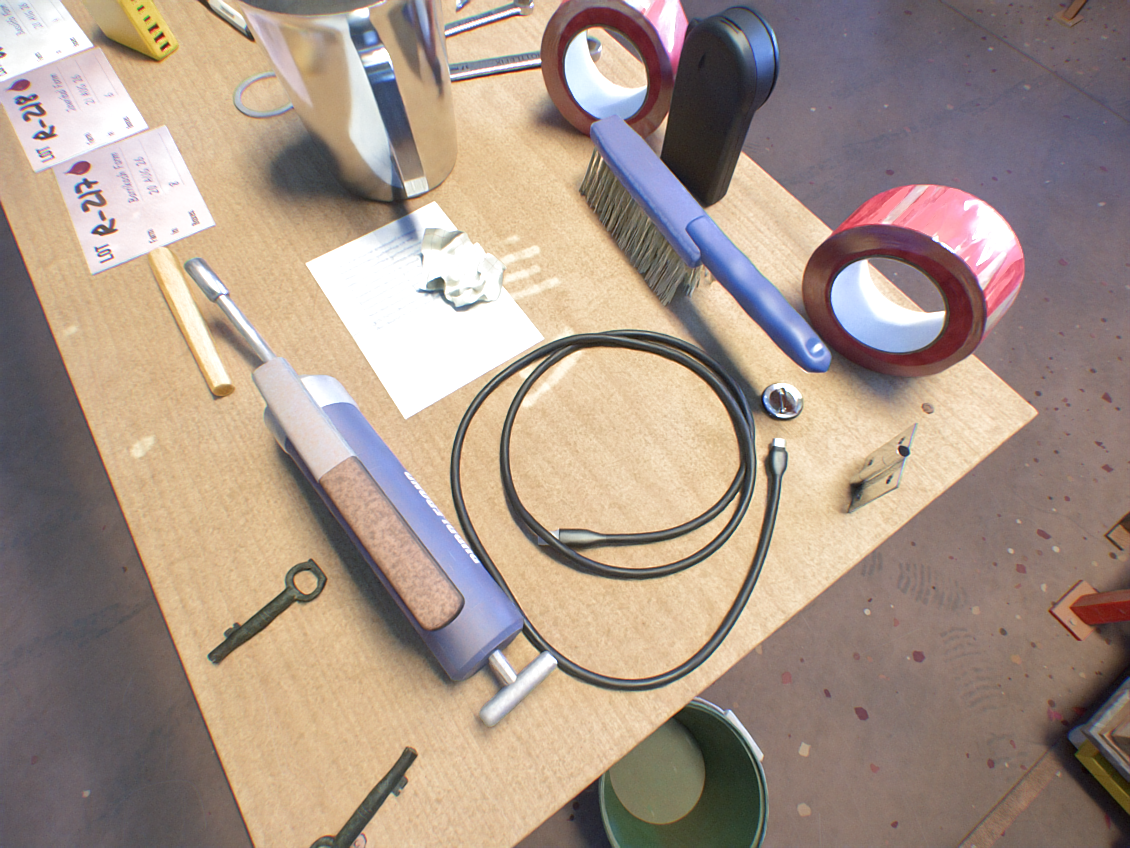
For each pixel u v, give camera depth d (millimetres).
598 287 455
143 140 513
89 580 1232
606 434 402
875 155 1785
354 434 346
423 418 406
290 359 425
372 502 260
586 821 1063
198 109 534
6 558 1249
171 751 1102
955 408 414
